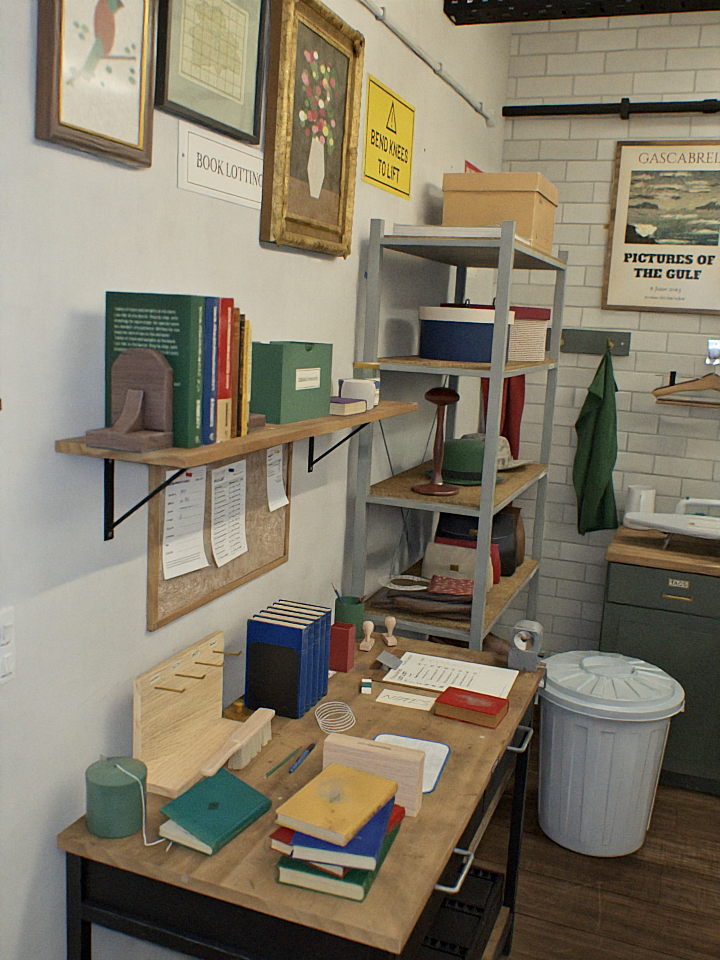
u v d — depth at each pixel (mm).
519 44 3860
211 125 1725
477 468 2836
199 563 1870
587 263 3892
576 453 3947
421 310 2767
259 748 1832
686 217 3715
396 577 3086
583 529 3943
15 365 1343
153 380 1401
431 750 1874
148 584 1733
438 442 2660
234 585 2039
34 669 1459
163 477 1731
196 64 1670
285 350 1772
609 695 2912
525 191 2850
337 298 2438
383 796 1500
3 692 1397
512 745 2149
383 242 2503
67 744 1561
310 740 1896
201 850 1482
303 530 2401
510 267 2393
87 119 1399
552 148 3874
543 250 3063
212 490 1909
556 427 4042
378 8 2417
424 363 2546
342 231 2343
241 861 1466
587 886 2868
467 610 2653
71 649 1542
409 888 1419
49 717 1508
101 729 1650
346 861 1377
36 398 1393
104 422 1557
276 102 1931
